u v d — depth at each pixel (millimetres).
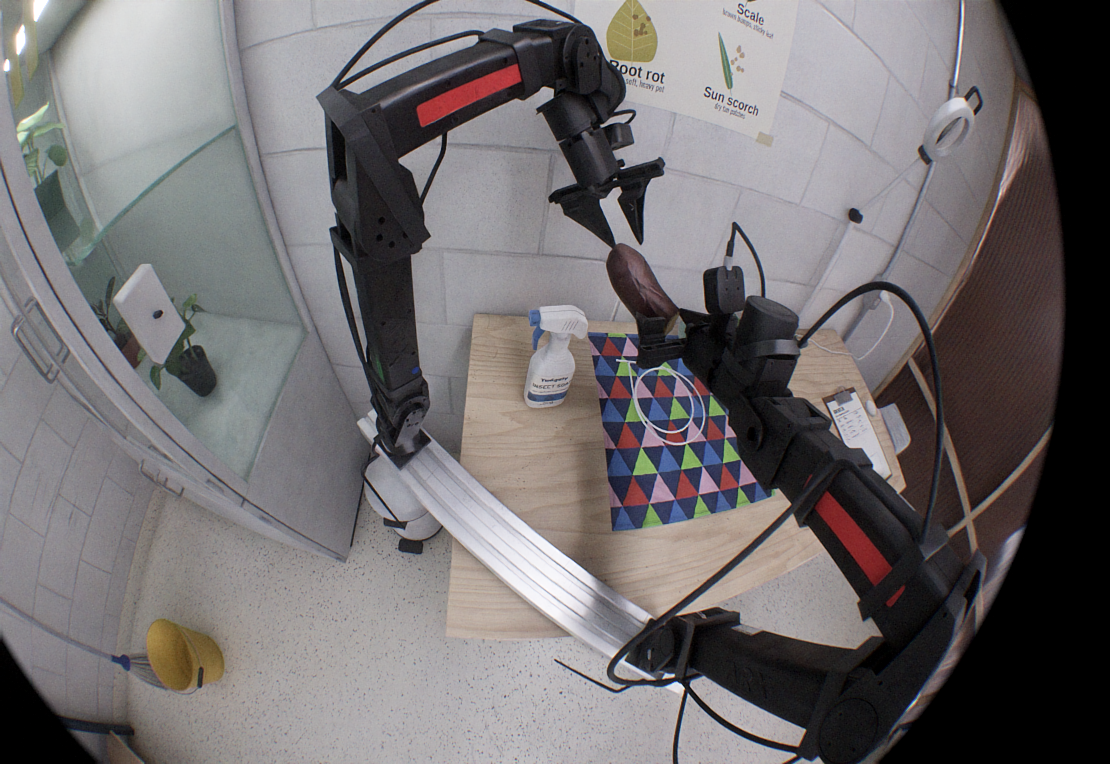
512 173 570
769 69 378
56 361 272
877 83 295
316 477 815
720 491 470
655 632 280
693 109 458
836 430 510
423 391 426
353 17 401
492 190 592
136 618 481
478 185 587
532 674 749
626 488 496
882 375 1001
